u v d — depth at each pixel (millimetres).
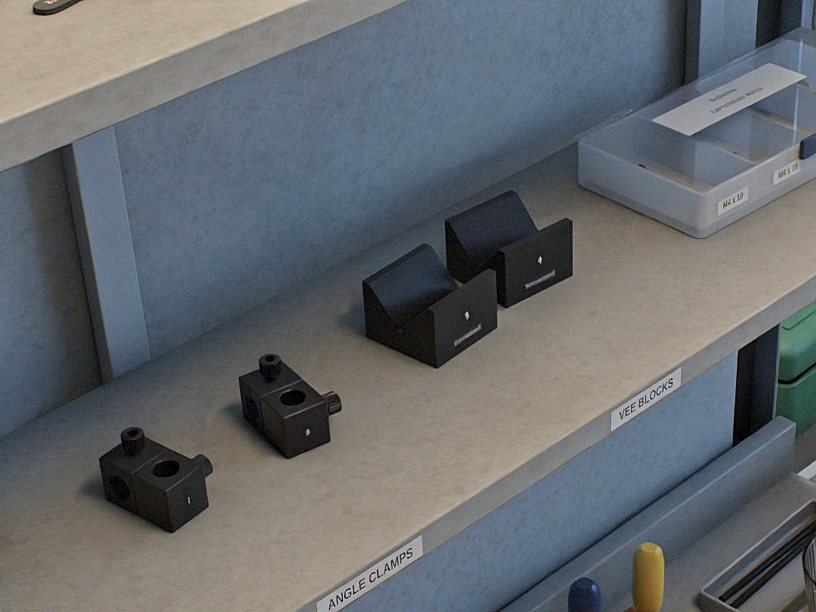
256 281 1004
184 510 830
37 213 882
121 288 920
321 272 1038
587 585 1180
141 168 916
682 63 1207
